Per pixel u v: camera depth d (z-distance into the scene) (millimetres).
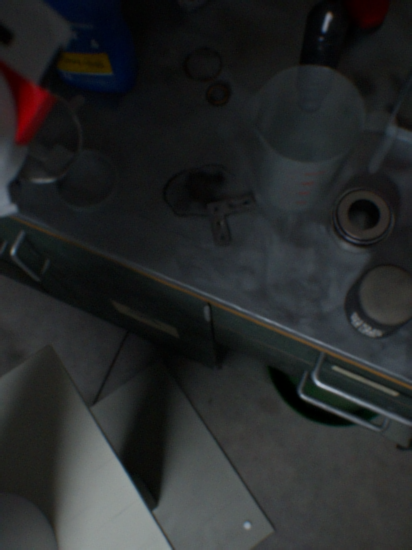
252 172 759
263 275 720
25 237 965
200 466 1511
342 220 700
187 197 754
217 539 1461
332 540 1457
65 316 1657
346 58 799
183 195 756
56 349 1632
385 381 796
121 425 1552
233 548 1453
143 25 833
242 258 727
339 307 703
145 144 779
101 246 742
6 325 1659
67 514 626
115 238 744
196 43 819
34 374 670
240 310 714
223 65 807
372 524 1462
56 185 751
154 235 742
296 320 702
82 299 1350
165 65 812
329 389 785
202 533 1466
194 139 777
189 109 790
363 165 753
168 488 1501
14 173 349
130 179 766
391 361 682
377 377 795
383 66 792
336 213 710
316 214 738
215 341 1094
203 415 1559
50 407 659
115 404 1568
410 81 656
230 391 1572
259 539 1455
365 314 634
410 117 762
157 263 732
